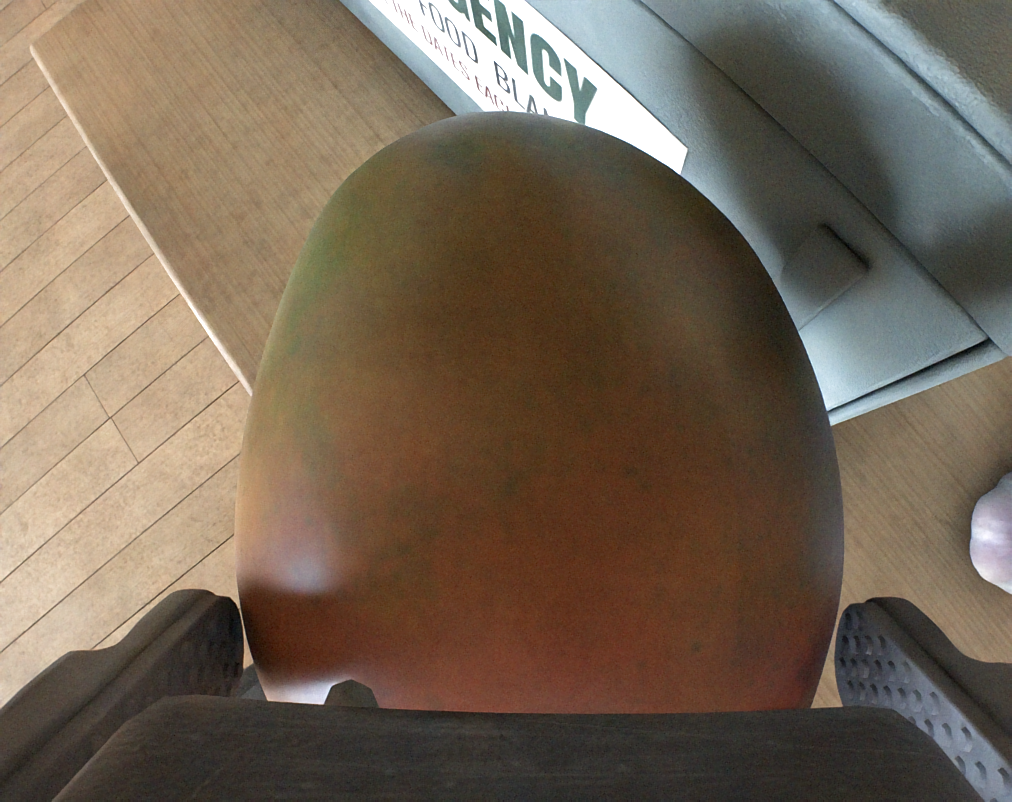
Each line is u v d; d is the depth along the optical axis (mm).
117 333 1317
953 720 80
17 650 1220
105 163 347
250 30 355
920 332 148
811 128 132
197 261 332
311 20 353
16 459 1287
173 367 1296
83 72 359
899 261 138
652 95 173
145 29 361
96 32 364
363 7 325
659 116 179
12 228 1380
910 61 99
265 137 342
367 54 346
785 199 158
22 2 1498
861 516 291
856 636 111
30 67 1457
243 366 321
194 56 354
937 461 292
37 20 1482
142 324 1317
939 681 86
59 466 1278
